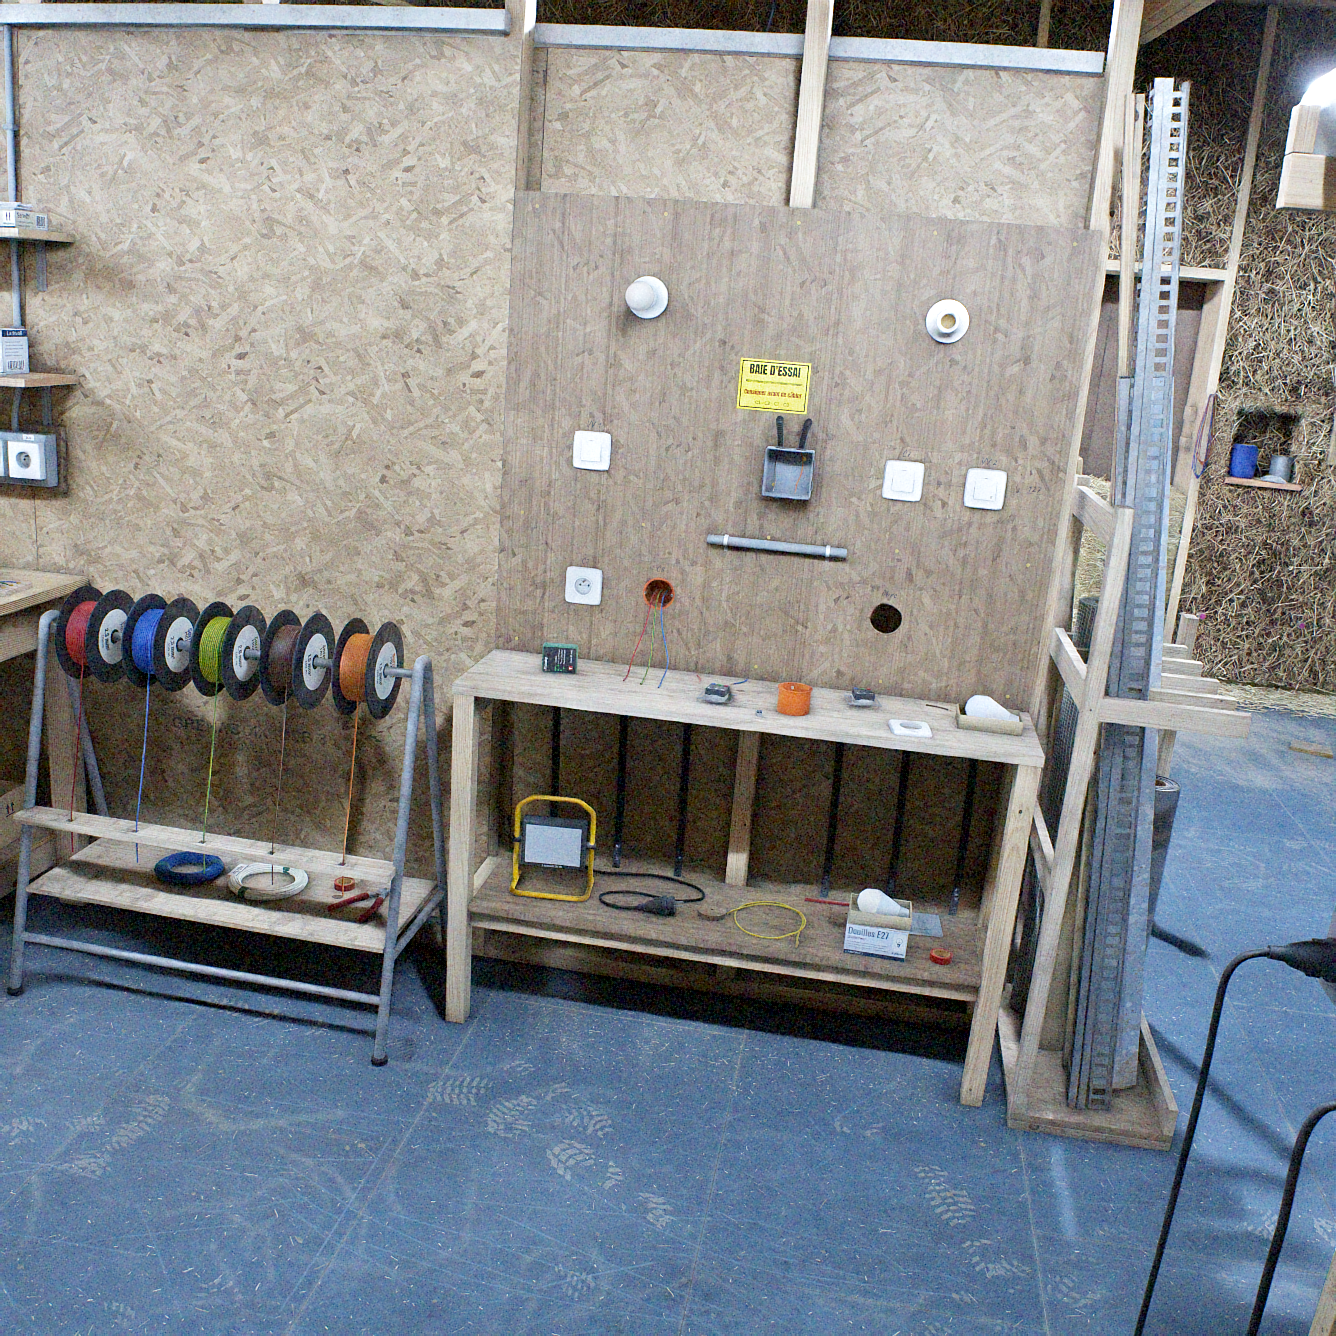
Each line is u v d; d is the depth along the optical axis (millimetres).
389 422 2767
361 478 2813
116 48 2654
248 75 2621
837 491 2638
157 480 2901
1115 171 2394
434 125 2583
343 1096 2500
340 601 2899
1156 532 2272
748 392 2616
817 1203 2298
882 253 2499
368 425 2778
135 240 2759
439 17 2496
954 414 2556
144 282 2781
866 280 2518
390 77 2573
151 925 3100
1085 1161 2469
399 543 2837
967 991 2587
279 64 2604
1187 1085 2754
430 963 3039
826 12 2410
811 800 2919
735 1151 2430
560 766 3007
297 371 2774
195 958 2967
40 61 2690
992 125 2480
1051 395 2513
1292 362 5731
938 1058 2799
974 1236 2237
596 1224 2201
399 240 2659
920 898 2935
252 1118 2406
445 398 2731
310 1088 2516
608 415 2680
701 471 2676
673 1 5768
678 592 2754
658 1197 2283
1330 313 5639
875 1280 2114
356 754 2995
